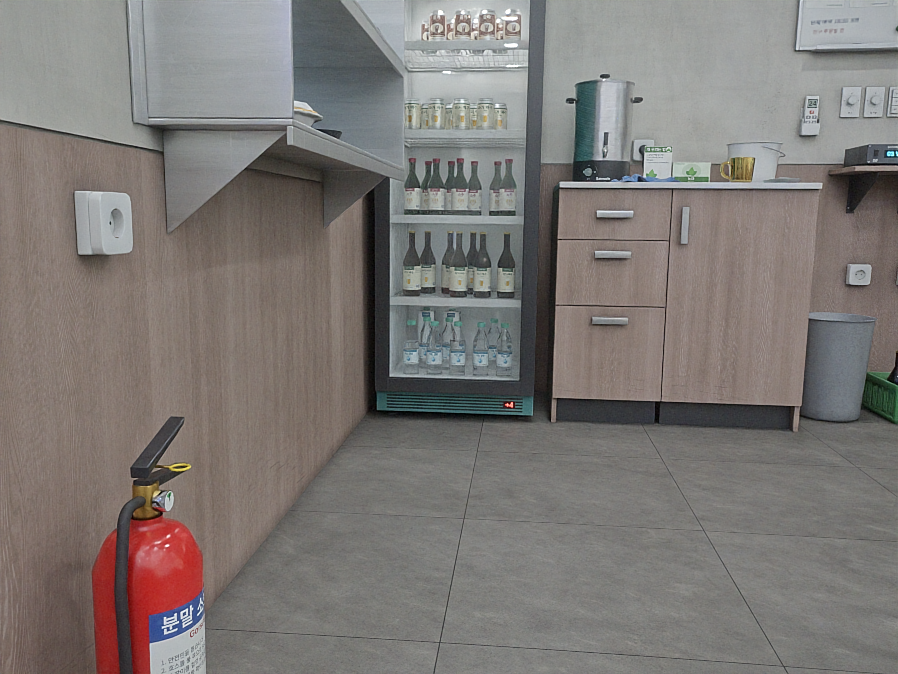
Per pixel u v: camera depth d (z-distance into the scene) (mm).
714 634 1481
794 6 3223
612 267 2872
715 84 3294
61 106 1017
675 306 2871
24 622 971
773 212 2792
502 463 2488
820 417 3078
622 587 1661
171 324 1346
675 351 2895
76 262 1057
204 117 1227
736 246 2821
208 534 1535
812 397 3086
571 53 3330
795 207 2783
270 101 1213
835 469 2482
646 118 3339
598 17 3299
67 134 1045
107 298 1138
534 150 2799
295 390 2101
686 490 2264
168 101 1228
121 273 1175
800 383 2870
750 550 1860
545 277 3476
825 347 3023
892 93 3224
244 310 1698
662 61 3300
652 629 1494
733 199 2798
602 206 2844
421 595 1613
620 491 2247
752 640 1463
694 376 2902
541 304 3495
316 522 1990
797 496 2232
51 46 994
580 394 2952
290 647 1415
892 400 3063
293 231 2045
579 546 1865
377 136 2340
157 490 1000
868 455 2638
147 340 1262
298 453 2147
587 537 1918
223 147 1289
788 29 3238
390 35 2295
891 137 3261
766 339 2858
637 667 1367
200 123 1229
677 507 2129
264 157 1803
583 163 3104
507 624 1503
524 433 2841
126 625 942
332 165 2121
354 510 2074
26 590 972
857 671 1371
